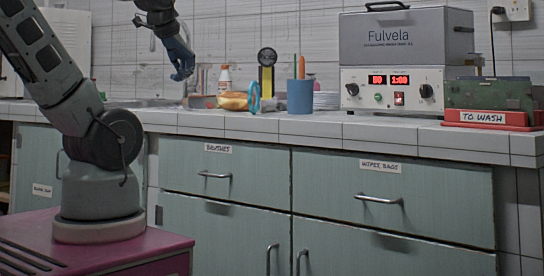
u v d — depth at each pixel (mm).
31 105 2433
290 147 1630
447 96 1449
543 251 1244
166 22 1464
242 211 1718
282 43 2451
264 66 2036
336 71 2280
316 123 1569
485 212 1296
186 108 1996
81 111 1276
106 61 3177
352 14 1796
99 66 3212
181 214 1871
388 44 1714
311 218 1577
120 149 1310
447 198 1348
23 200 2430
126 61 3074
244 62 2574
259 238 1673
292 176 1629
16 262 1151
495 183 1301
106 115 1300
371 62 1746
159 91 2902
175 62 1534
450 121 1418
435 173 1369
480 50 1944
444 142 1352
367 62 1754
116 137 1308
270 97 2052
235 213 1734
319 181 1562
